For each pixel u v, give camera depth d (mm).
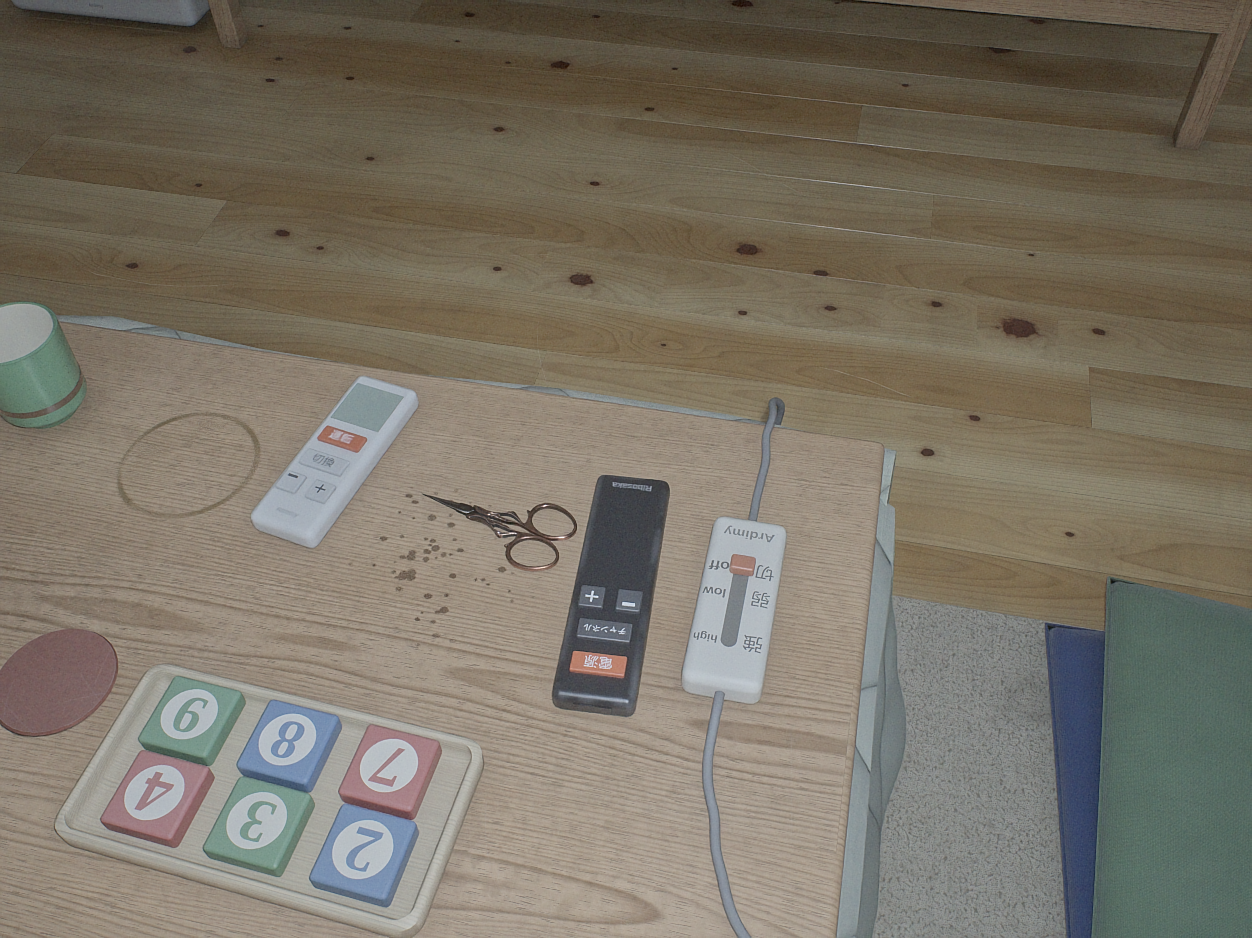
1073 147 1793
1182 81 1910
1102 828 991
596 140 1824
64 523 817
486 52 2000
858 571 780
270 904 640
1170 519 1321
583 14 2079
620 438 862
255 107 1899
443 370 1495
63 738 708
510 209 1712
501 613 763
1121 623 1110
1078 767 1073
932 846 1072
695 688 710
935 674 1189
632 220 1691
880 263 1620
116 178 1777
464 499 826
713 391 1463
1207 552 1290
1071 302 1562
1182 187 1724
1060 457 1384
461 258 1640
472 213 1708
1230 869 936
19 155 1820
